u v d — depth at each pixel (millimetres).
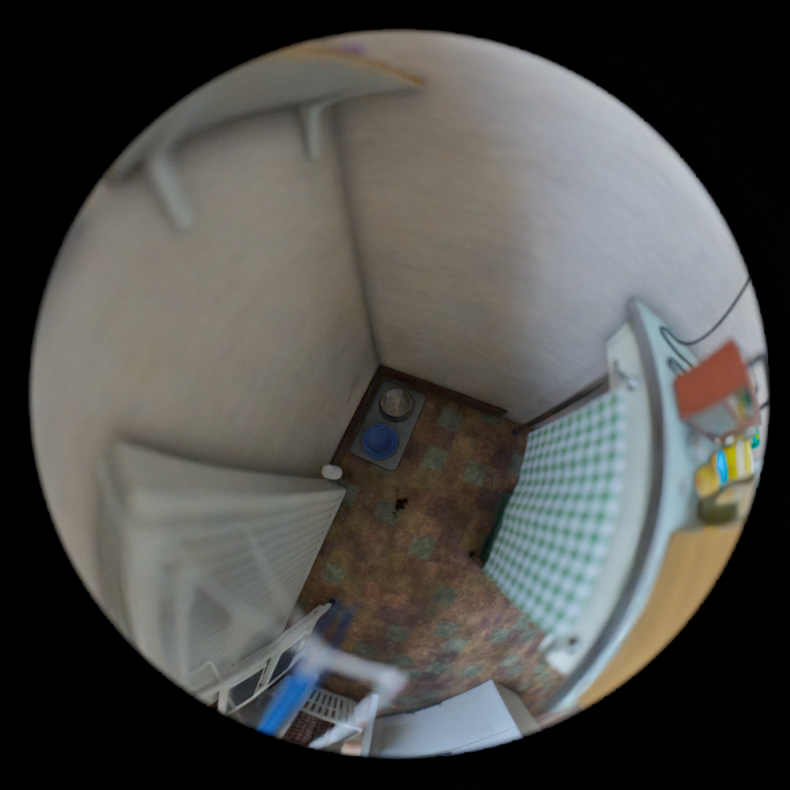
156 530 82
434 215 298
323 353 493
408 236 358
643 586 63
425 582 643
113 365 86
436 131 152
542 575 210
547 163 135
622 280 215
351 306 527
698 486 78
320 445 651
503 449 847
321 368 509
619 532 159
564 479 296
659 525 90
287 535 348
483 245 316
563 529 229
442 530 731
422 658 464
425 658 463
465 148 167
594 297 281
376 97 105
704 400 84
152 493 87
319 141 167
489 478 803
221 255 169
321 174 221
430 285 458
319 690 303
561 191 162
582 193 145
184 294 147
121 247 50
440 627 543
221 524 162
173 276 124
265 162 133
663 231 92
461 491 789
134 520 63
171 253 108
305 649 66
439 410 924
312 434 578
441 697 306
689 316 143
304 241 284
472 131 136
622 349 278
